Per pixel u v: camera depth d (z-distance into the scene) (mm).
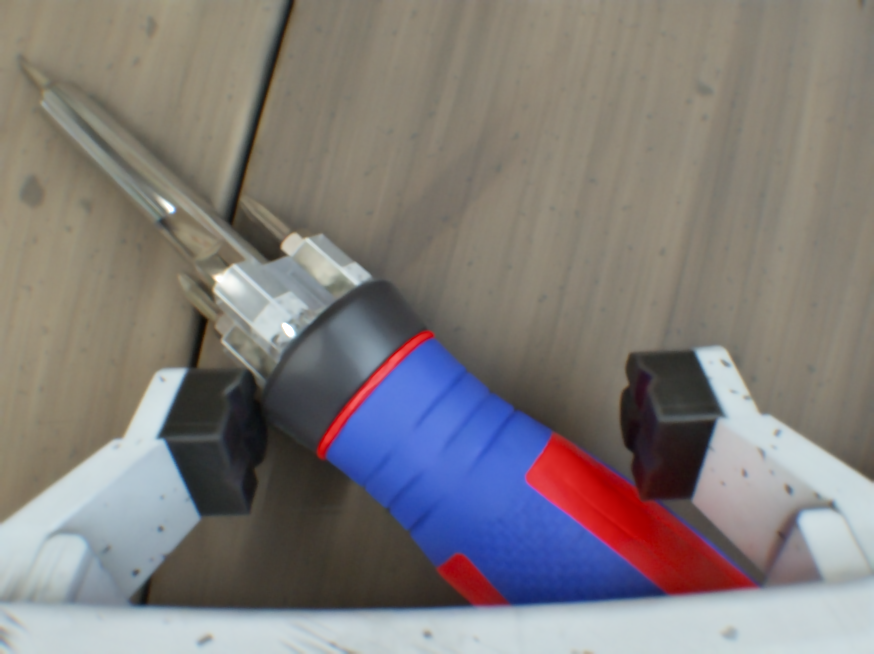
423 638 56
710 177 126
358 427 96
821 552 67
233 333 114
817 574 66
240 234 114
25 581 69
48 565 70
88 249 126
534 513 91
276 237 118
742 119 126
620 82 126
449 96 126
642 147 126
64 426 127
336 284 113
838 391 126
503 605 92
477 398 101
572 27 126
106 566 84
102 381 126
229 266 100
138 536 88
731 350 126
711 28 126
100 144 114
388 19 126
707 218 126
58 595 67
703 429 88
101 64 126
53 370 126
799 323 126
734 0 126
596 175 126
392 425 96
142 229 126
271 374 98
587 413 126
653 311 126
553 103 126
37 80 120
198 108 126
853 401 126
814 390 126
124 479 83
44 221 126
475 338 126
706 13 126
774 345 126
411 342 101
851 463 126
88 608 59
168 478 91
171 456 91
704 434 88
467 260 126
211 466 92
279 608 127
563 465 97
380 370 97
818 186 126
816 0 126
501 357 126
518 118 126
